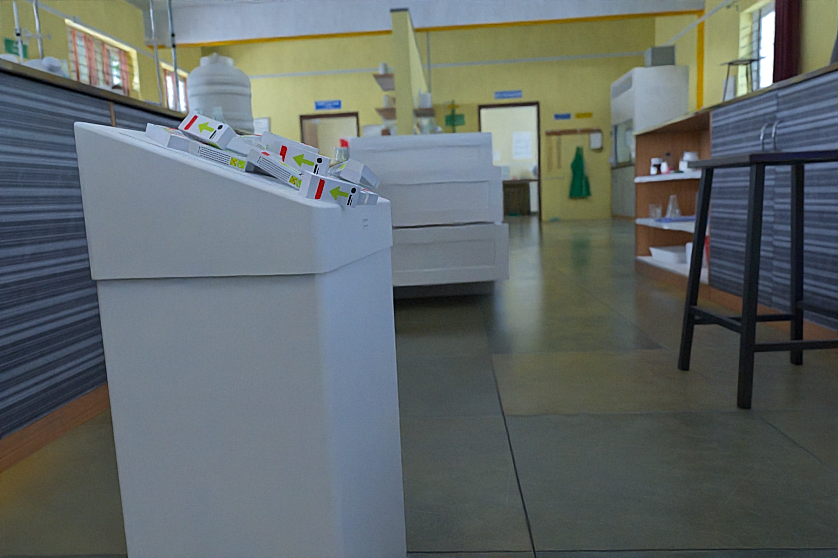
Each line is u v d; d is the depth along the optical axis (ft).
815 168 6.674
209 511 2.013
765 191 7.763
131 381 1.995
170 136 1.966
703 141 12.947
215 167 1.896
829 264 6.490
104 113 5.936
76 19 24.863
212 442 1.976
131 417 2.013
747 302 4.945
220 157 1.997
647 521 3.404
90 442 4.961
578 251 18.202
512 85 36.763
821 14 19.908
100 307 1.979
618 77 36.346
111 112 6.059
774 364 6.180
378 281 2.535
